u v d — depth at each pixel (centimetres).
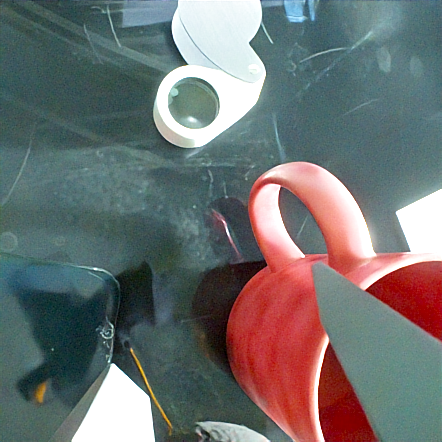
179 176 21.9
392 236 24.0
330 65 23.1
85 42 20.9
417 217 24.1
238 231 22.5
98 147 21.2
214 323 22.5
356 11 23.3
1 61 20.3
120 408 7.5
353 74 23.3
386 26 23.6
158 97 19.7
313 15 22.8
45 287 20.2
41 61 20.6
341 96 23.3
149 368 22.0
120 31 21.2
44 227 20.9
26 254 20.8
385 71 23.7
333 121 23.2
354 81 23.4
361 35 23.4
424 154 24.2
